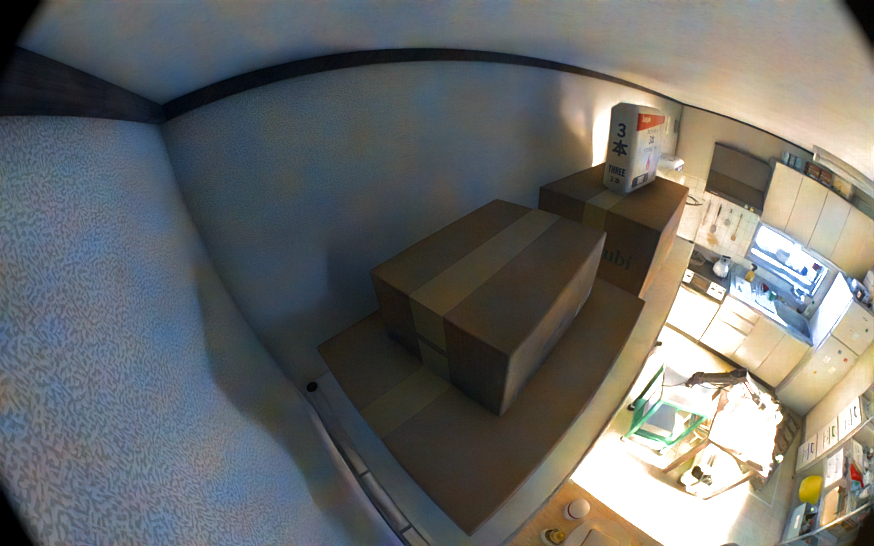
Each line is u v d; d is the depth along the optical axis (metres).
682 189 0.573
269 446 0.181
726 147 1.597
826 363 0.933
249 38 0.130
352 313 0.514
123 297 0.080
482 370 0.268
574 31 0.220
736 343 1.928
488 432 0.285
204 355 0.158
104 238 0.073
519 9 0.165
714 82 0.289
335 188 0.393
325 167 0.368
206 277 0.250
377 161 0.417
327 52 0.266
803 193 1.037
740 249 1.972
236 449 0.126
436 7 0.161
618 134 0.465
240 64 0.187
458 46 0.364
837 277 0.950
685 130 1.997
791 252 1.468
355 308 0.514
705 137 1.854
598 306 0.420
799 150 1.038
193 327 0.160
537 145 0.654
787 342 1.389
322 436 0.433
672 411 1.620
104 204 0.076
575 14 0.159
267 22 0.115
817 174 0.881
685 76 0.341
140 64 0.074
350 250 0.457
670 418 1.581
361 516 0.275
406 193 0.479
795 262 1.365
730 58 0.132
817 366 1.031
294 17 0.123
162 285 0.132
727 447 0.983
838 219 0.766
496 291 0.290
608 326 0.384
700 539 0.935
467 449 0.271
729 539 0.800
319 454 0.324
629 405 2.000
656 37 0.166
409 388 0.339
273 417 0.242
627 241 0.466
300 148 0.332
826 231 0.912
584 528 0.564
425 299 0.289
